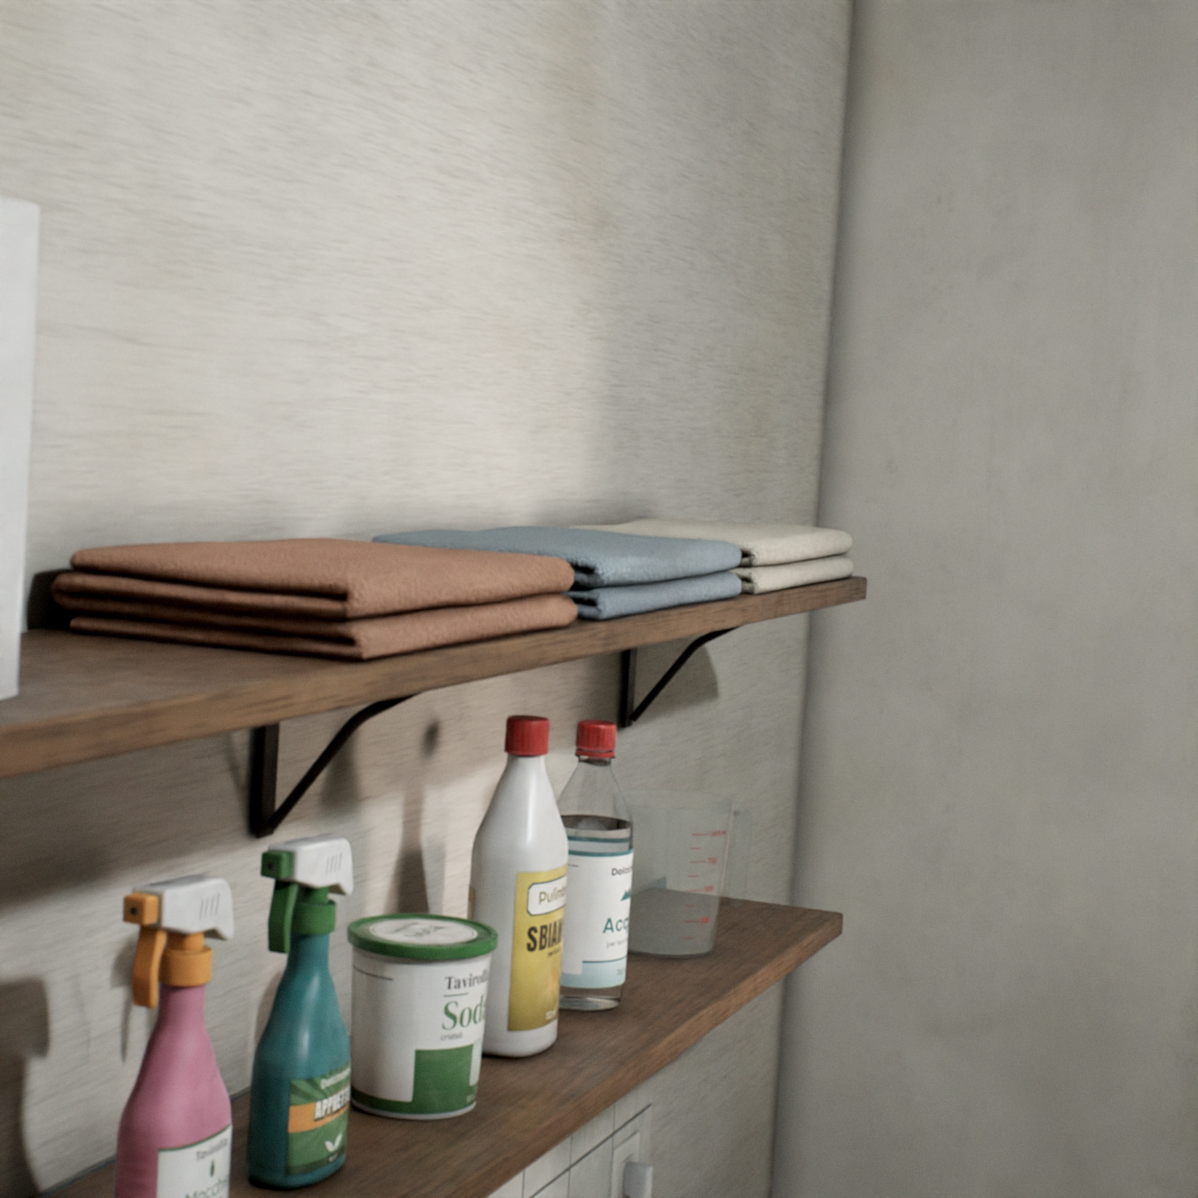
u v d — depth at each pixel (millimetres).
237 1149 1560
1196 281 2912
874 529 3069
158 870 1557
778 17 2729
